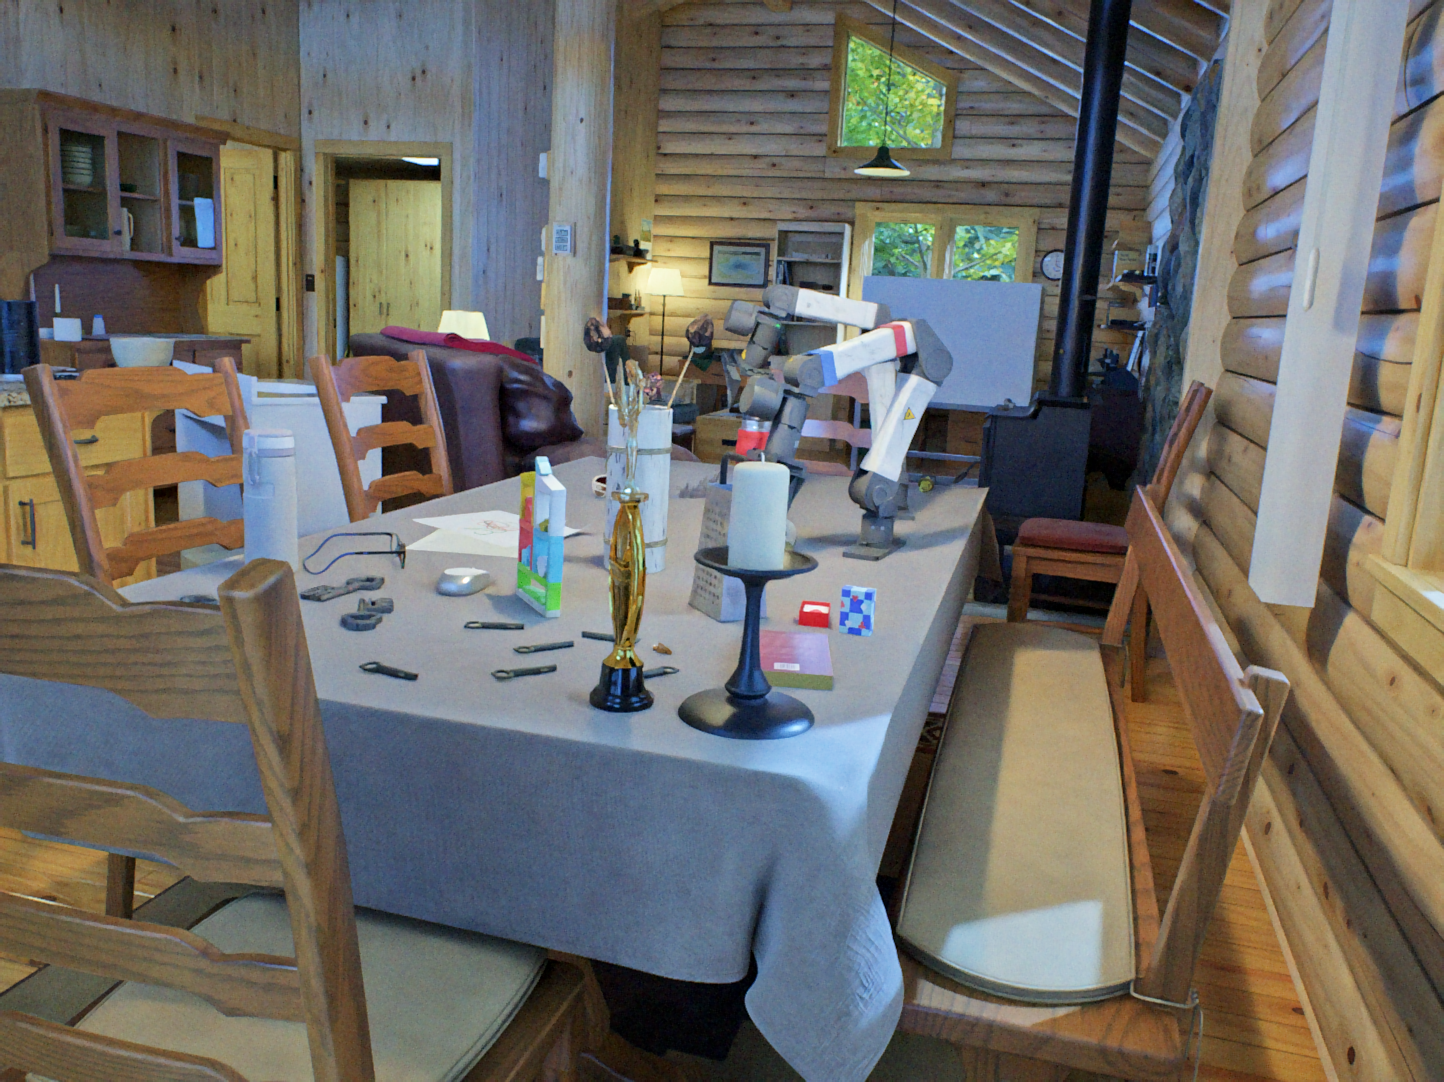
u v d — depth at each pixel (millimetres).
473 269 7458
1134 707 3774
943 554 2204
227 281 7761
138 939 816
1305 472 2103
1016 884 1502
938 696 3773
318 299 7754
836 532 2387
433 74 7277
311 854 743
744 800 1126
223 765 1294
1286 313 3078
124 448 3076
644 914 1180
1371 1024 1790
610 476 1915
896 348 2119
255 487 1733
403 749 1222
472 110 7247
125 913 2043
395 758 1228
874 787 1292
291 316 7727
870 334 2120
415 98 7339
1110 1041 1235
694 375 10223
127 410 2052
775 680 1390
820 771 1136
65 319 5491
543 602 1658
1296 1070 1952
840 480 3102
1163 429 5023
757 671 1267
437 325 10724
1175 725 3624
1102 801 1780
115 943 823
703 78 10244
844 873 1091
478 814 1212
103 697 1321
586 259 6127
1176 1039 1245
